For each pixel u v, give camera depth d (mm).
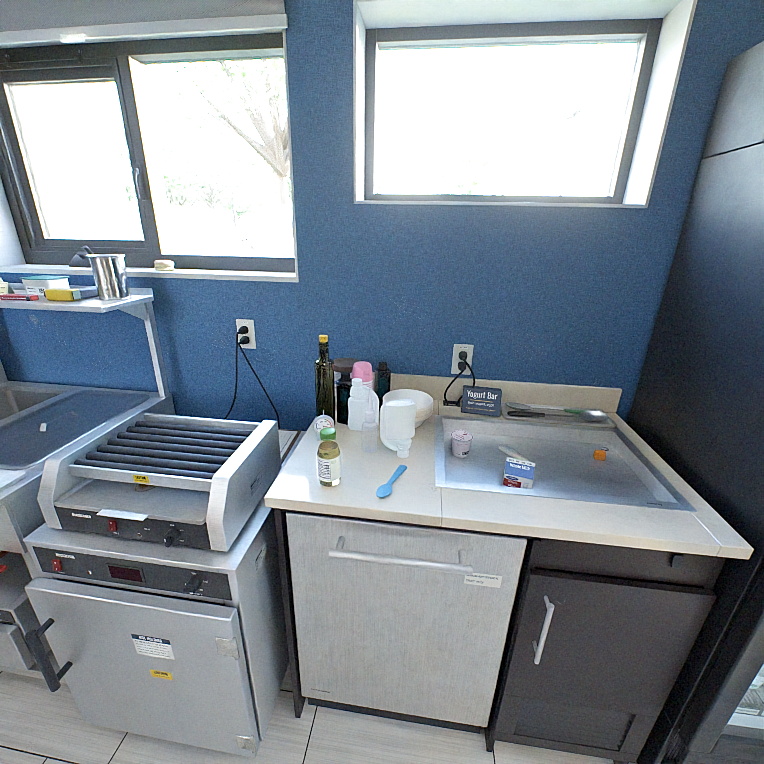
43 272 1467
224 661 920
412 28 1165
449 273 1265
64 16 1106
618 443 1168
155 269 1430
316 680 1180
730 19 950
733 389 876
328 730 1228
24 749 1159
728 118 940
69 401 1446
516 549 896
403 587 989
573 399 1342
